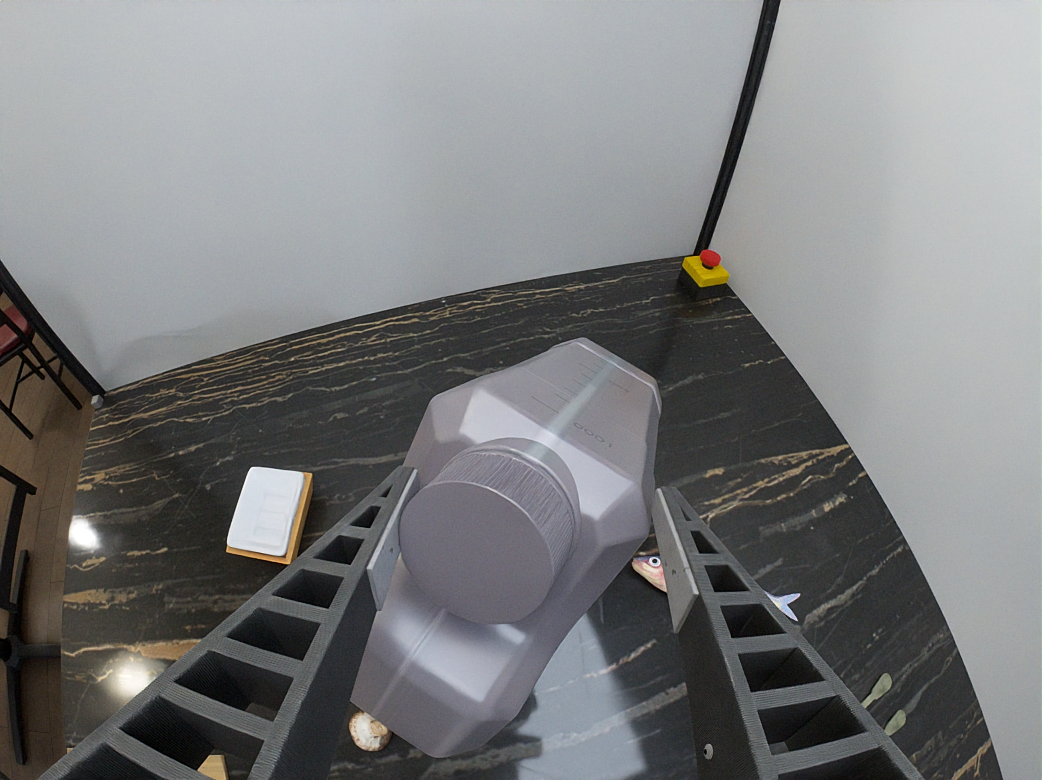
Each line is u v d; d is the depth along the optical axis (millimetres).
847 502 557
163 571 477
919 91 325
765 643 61
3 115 251
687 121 634
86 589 439
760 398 672
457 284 784
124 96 338
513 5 432
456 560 90
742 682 54
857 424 594
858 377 576
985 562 366
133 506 529
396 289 748
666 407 659
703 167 720
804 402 669
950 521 429
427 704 101
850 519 541
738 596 72
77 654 379
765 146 623
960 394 400
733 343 744
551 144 616
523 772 372
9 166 302
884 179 433
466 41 458
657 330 756
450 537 89
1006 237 288
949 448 426
